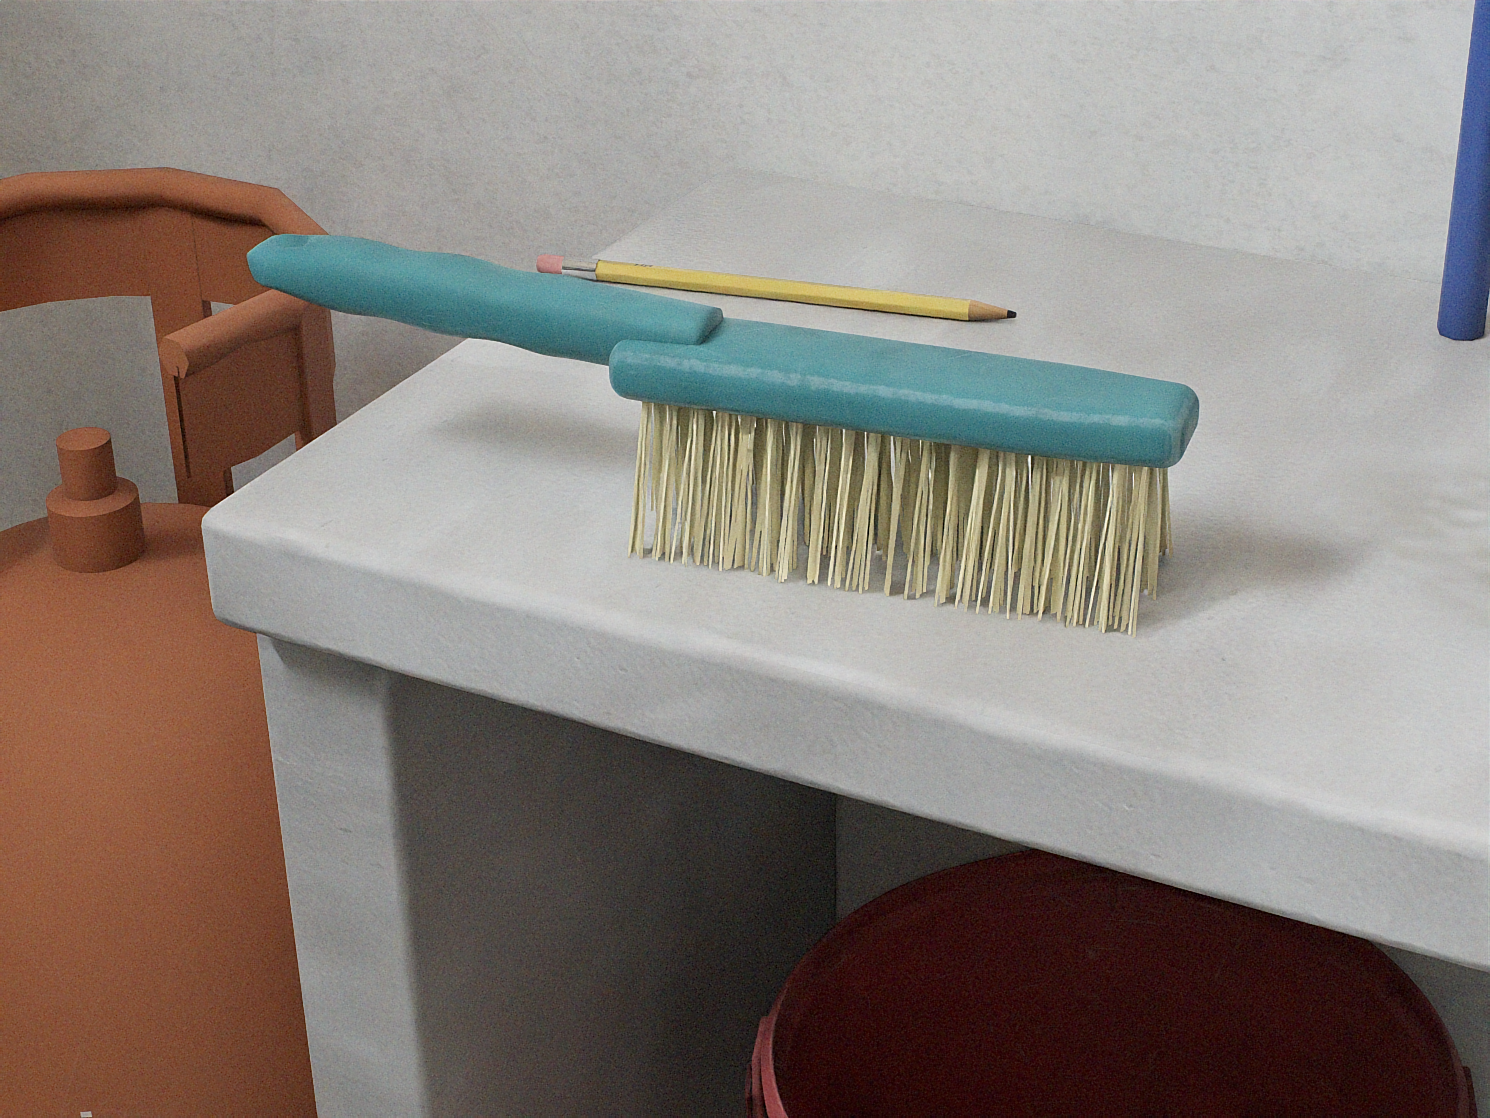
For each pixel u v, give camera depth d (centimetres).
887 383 69.3
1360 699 66.0
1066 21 93.2
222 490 110.8
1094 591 71.3
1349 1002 97.2
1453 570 72.0
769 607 70.8
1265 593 71.0
